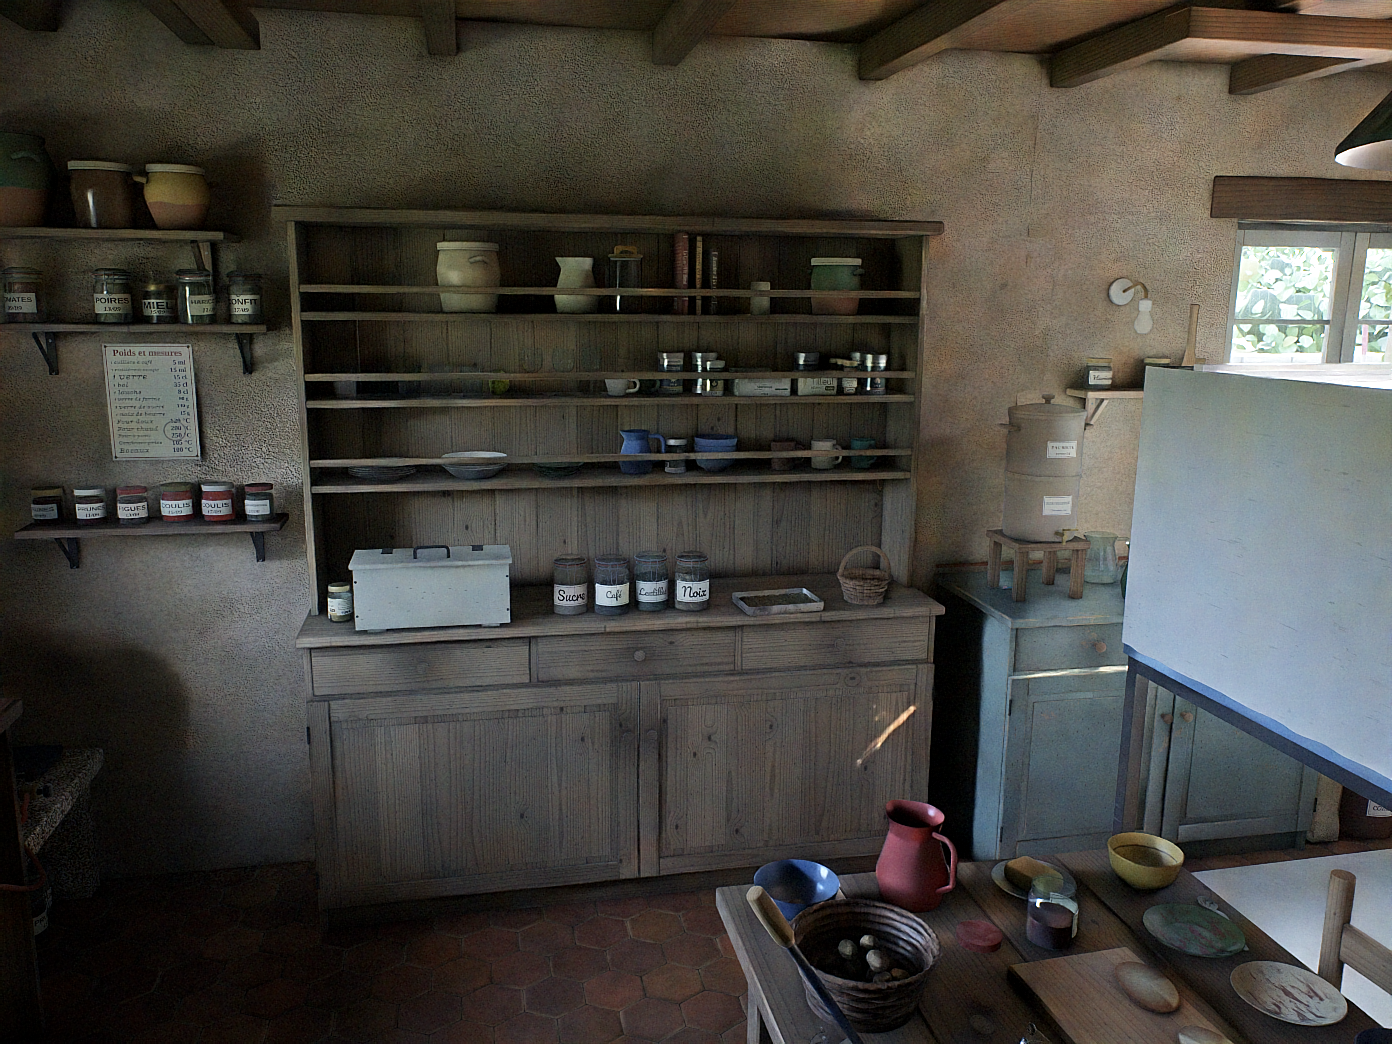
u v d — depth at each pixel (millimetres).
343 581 3429
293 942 3156
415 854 3196
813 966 1619
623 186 3402
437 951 3119
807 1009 1682
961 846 3735
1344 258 4069
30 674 3328
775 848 3430
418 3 3031
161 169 2951
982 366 3769
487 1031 2784
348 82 3182
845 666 3379
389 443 3375
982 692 3543
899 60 3186
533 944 3156
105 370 3196
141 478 3294
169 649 3394
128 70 3063
